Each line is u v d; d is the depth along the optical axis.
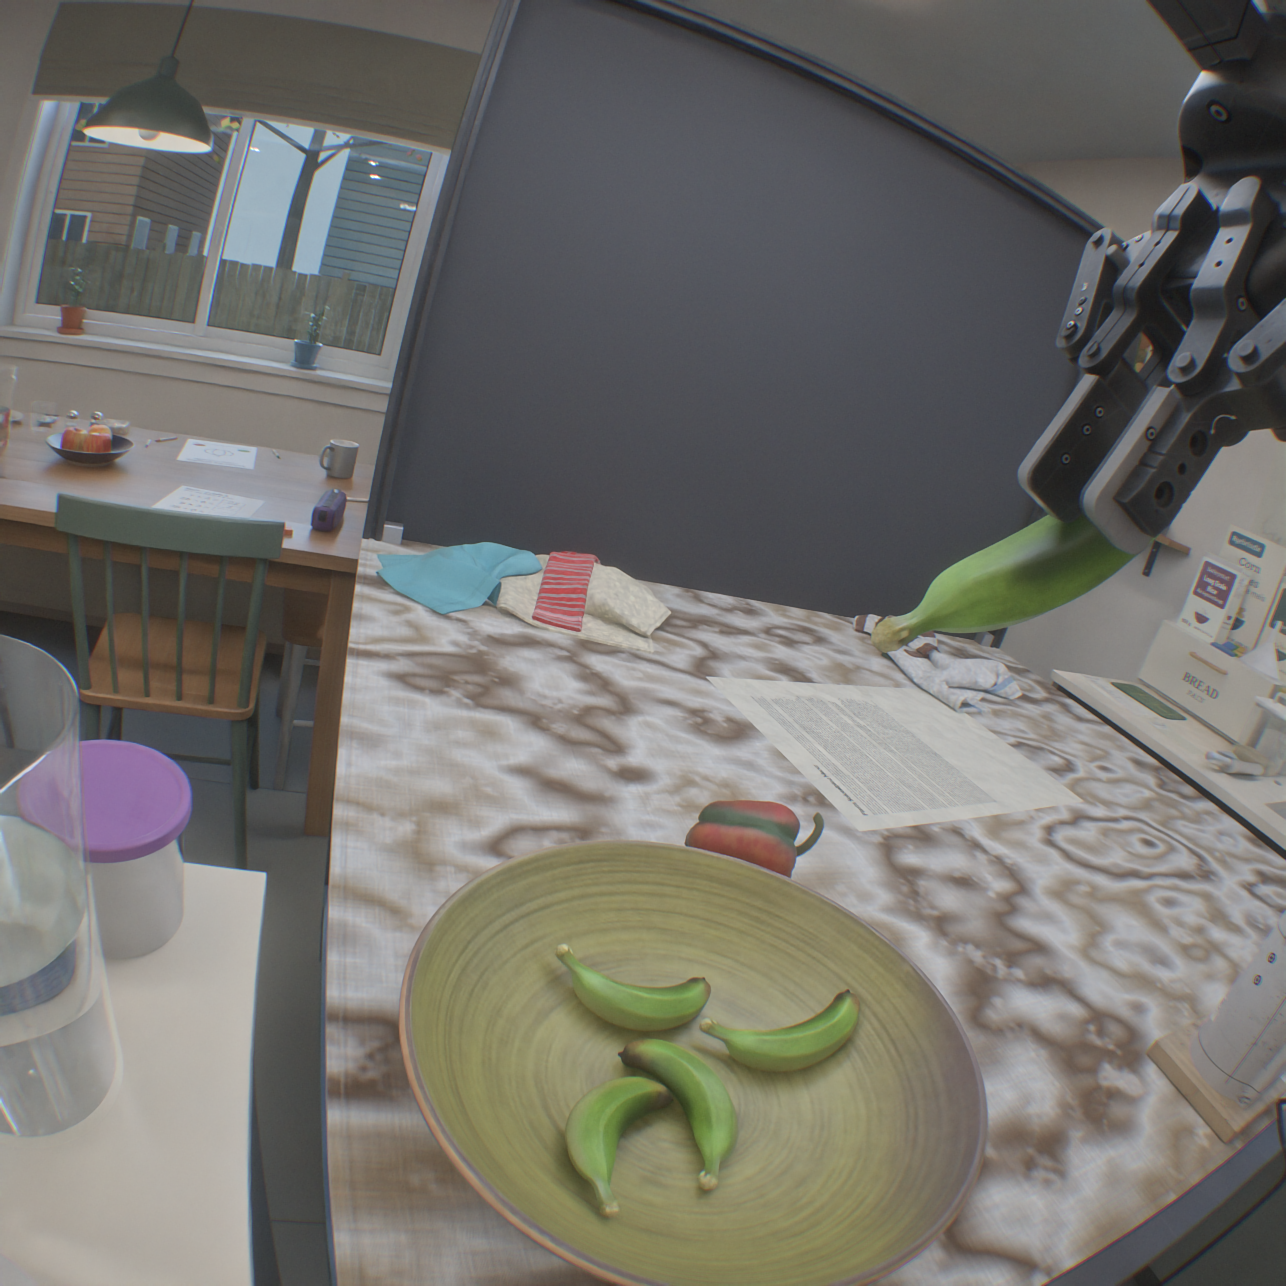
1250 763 1.158
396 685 0.768
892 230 1.213
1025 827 0.824
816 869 0.654
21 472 1.447
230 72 2.027
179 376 2.434
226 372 2.483
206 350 2.549
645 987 0.431
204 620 2.453
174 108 1.329
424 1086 0.285
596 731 0.795
